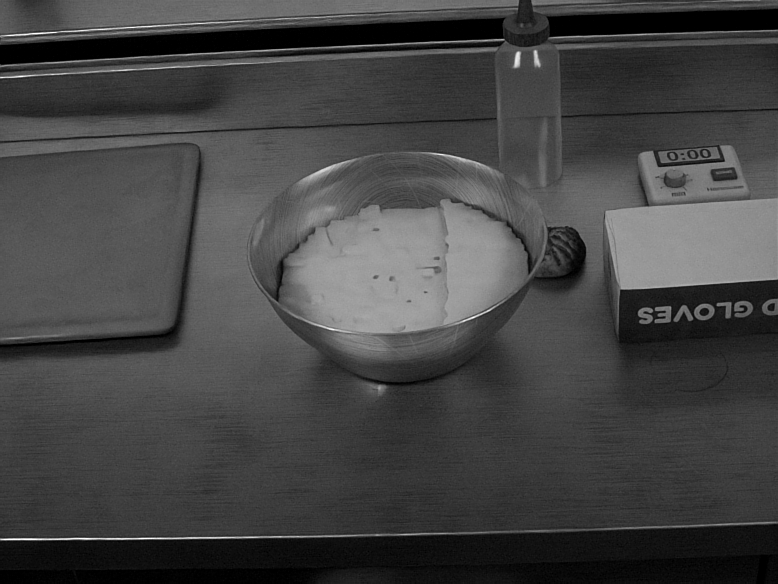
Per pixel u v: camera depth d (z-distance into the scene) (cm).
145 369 148.8
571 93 173.2
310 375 146.5
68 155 174.3
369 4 177.7
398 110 175.4
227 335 151.6
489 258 146.4
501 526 130.8
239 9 179.1
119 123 177.8
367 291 145.2
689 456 135.1
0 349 152.5
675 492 132.1
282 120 176.8
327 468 137.3
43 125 178.4
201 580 138.7
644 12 173.5
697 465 134.2
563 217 161.4
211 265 159.8
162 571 138.2
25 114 177.5
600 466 135.0
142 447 140.9
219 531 132.7
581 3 174.6
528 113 175.0
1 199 169.7
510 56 170.5
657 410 139.6
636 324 144.8
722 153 163.3
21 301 156.2
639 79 171.7
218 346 150.5
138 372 148.5
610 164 167.7
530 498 132.9
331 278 147.1
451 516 132.1
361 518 132.7
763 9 172.3
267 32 175.9
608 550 131.2
